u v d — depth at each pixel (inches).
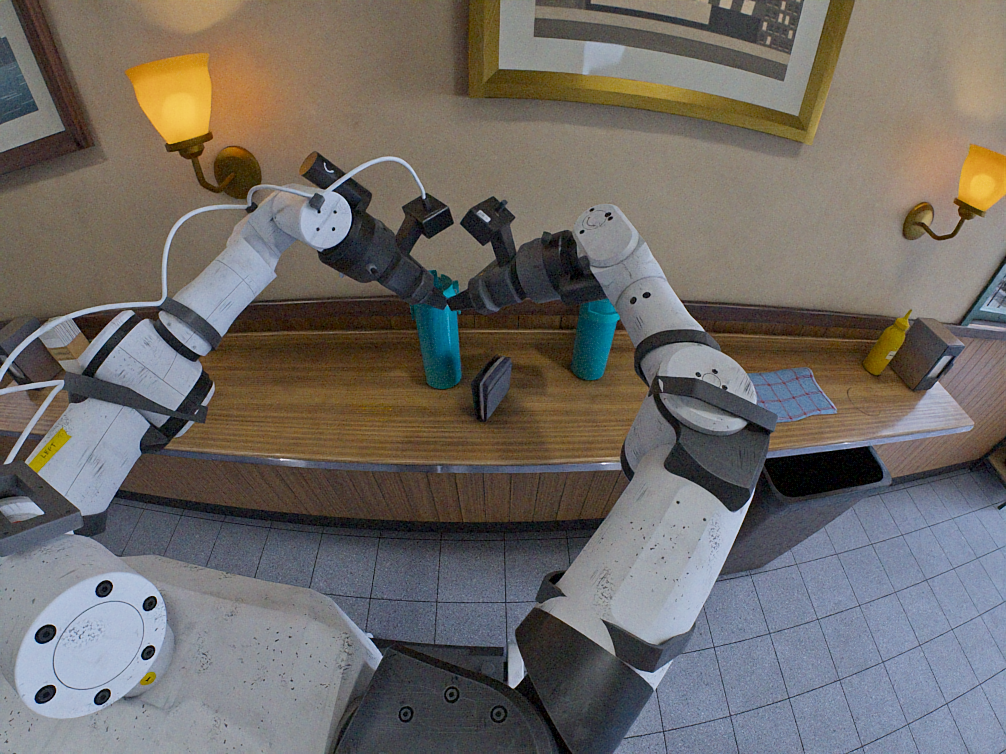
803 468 49.46
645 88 20.18
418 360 32.07
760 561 52.99
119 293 27.65
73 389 9.72
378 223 18.89
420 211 20.35
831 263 29.55
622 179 25.09
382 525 59.70
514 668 40.53
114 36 14.49
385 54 18.80
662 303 14.29
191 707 5.25
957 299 32.18
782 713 39.28
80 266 25.05
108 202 21.85
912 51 16.79
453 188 25.16
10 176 18.23
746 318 33.09
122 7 13.53
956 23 14.81
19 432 22.44
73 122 16.58
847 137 21.83
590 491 53.81
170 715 4.99
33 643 2.79
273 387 28.92
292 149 22.07
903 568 53.41
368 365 31.36
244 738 5.06
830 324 33.82
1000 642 39.40
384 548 58.74
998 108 18.05
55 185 19.80
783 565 56.85
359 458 24.68
